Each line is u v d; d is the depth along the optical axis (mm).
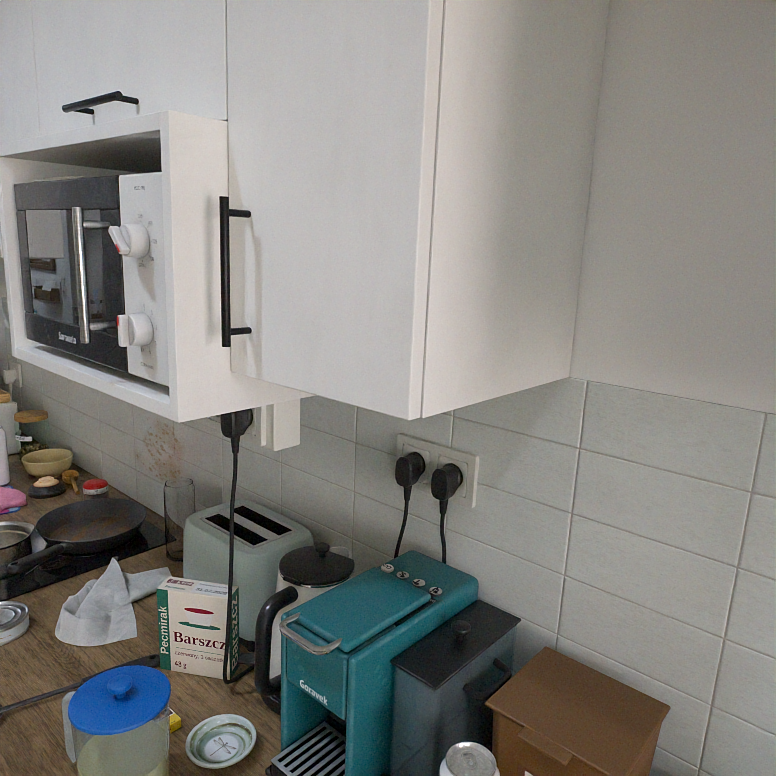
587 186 759
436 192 545
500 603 936
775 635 692
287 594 915
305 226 630
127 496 1729
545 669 817
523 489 882
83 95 899
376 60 541
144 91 791
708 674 747
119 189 752
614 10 718
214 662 1024
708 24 658
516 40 594
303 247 636
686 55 676
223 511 1225
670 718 786
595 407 794
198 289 702
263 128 651
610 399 780
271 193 657
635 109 718
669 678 780
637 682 809
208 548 1130
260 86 645
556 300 751
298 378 671
